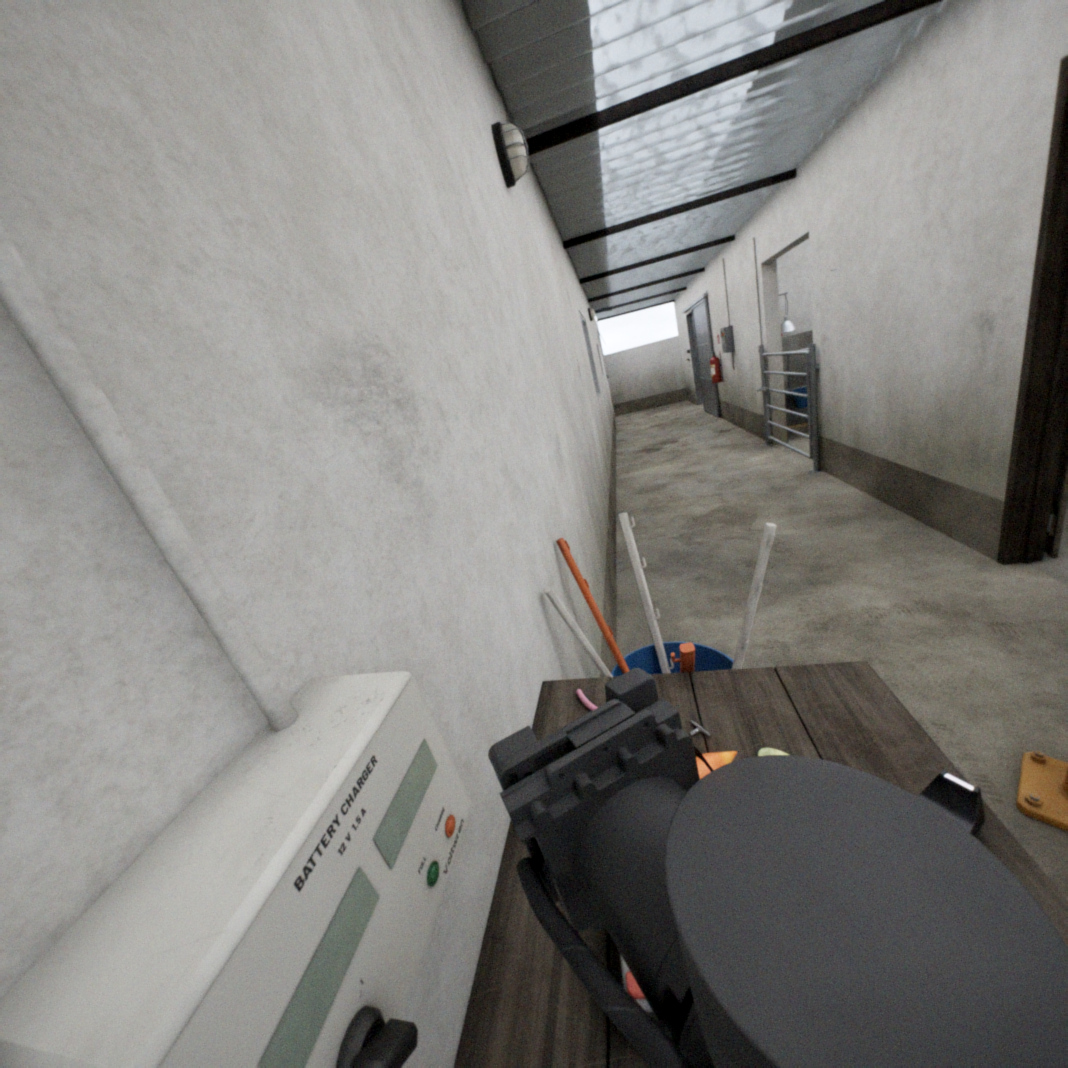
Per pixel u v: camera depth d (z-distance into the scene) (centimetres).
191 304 29.0
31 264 21.2
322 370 40.7
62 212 22.8
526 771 16.9
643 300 897.5
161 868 19.6
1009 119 169.1
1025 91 161.3
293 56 45.3
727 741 65.6
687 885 8.1
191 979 15.1
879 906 7.2
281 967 17.5
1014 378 187.9
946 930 6.7
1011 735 135.8
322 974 19.2
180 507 25.9
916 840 7.9
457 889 46.5
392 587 45.1
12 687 18.0
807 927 7.2
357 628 38.9
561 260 343.0
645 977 12.9
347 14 59.2
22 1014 15.3
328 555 37.0
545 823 15.6
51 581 19.8
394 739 26.9
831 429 366.2
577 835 16.4
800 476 399.2
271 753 25.2
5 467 19.0
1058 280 167.7
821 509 322.5
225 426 29.8
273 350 35.3
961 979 6.2
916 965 6.5
